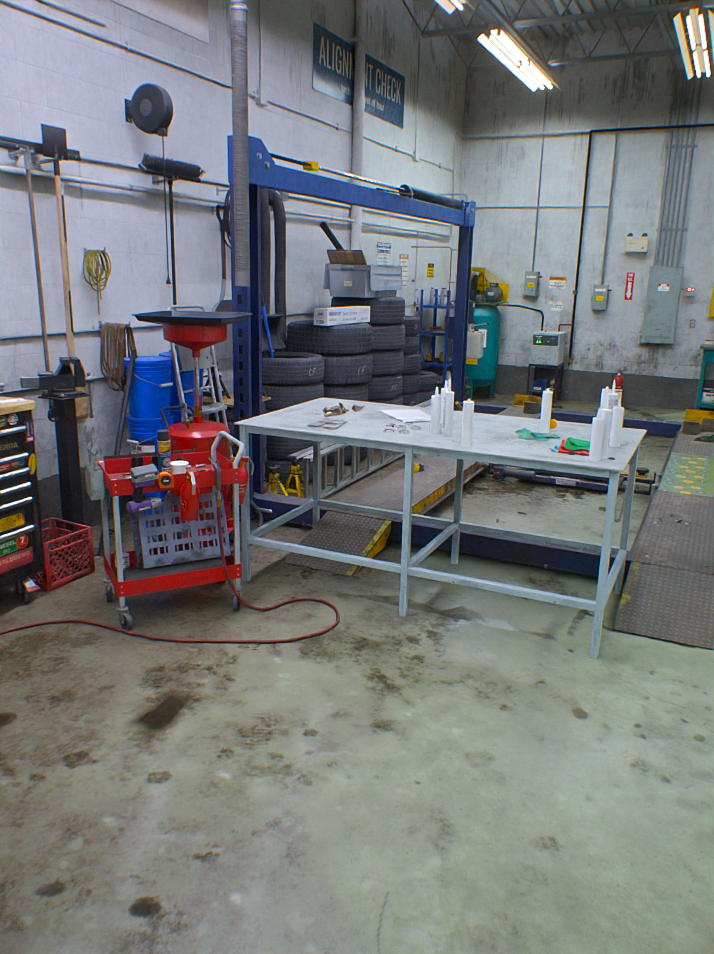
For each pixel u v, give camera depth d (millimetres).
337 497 6093
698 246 9955
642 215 10152
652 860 2381
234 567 3999
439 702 3227
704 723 3120
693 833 2501
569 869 2338
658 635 3849
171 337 4547
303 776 2737
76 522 4683
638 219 10183
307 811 2561
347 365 6798
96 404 5168
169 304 5704
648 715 3168
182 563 3920
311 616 3998
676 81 9594
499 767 2812
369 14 7928
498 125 10664
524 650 3690
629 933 2115
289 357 6756
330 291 7367
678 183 9892
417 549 4996
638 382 10639
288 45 6669
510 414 8856
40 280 4458
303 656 3584
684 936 2110
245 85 4580
